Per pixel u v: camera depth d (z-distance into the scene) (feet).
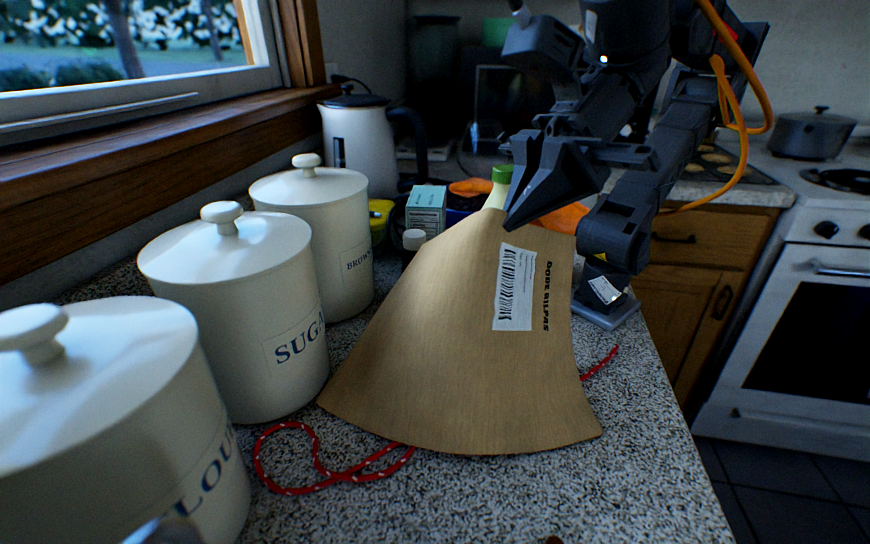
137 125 1.645
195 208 1.874
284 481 1.131
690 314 3.959
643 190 1.606
